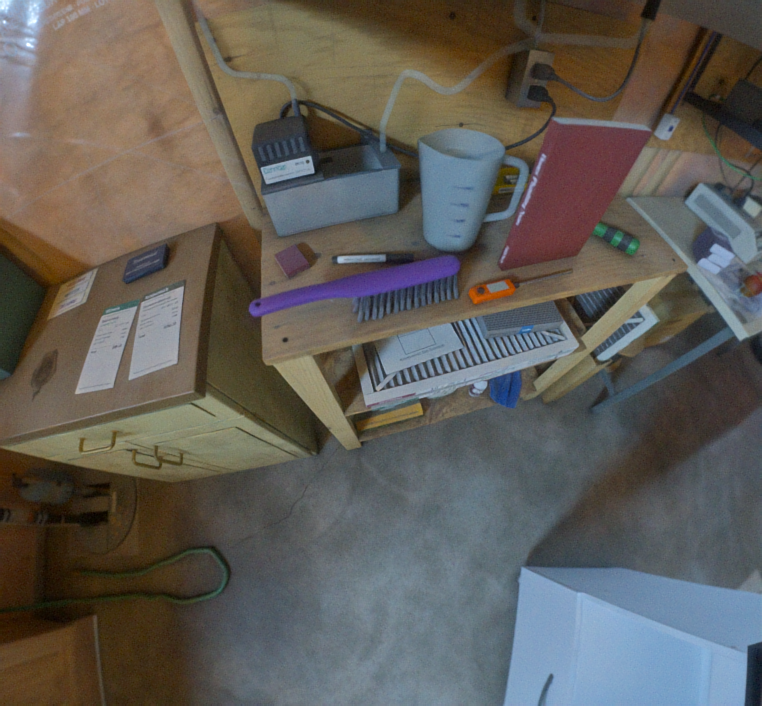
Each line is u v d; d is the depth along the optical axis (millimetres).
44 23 182
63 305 487
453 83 427
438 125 497
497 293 410
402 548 963
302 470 1117
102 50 259
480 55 385
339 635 822
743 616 259
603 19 319
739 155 597
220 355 499
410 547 963
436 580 901
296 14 293
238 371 566
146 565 924
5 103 235
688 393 1146
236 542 984
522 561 905
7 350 404
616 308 624
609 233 463
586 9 313
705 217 667
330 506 1047
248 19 282
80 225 461
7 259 414
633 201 708
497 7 315
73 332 448
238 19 278
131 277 490
